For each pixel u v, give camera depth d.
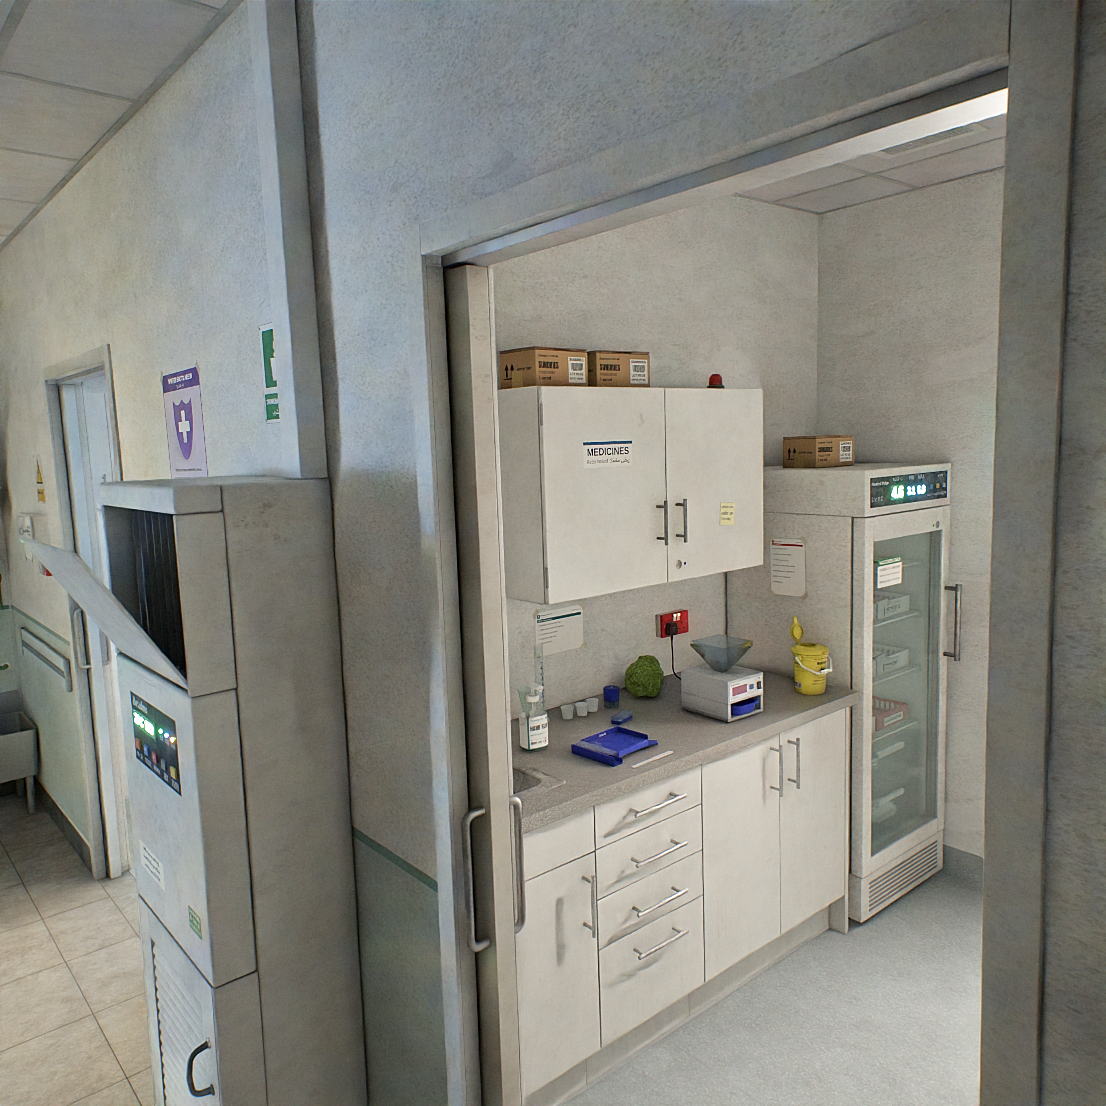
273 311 1.723
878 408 3.632
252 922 1.709
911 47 0.781
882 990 2.882
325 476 1.745
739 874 2.770
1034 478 0.740
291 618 1.711
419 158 1.395
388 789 1.701
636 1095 2.460
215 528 1.605
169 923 1.862
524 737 2.566
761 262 3.532
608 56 1.068
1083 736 0.742
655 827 2.501
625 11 1.040
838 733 3.077
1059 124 0.700
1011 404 0.747
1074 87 0.693
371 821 1.771
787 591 3.303
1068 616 0.741
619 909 2.430
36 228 3.398
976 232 3.271
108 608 1.619
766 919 2.880
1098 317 0.702
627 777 2.362
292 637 1.715
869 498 3.041
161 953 1.965
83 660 3.706
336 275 1.643
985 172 3.223
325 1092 1.839
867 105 0.838
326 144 1.618
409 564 1.553
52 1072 2.647
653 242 3.138
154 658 1.651
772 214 3.553
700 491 2.913
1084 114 0.696
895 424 3.583
